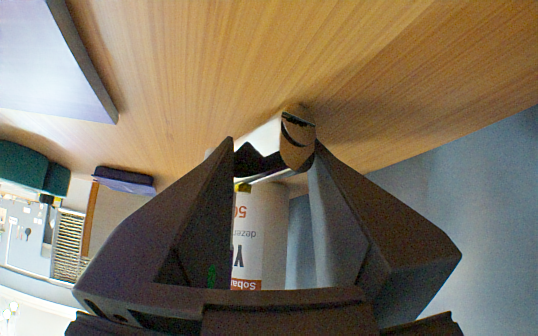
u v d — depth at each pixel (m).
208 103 0.092
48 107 0.080
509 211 0.082
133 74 0.073
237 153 0.108
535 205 0.069
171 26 0.054
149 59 0.066
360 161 0.151
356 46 0.058
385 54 0.059
